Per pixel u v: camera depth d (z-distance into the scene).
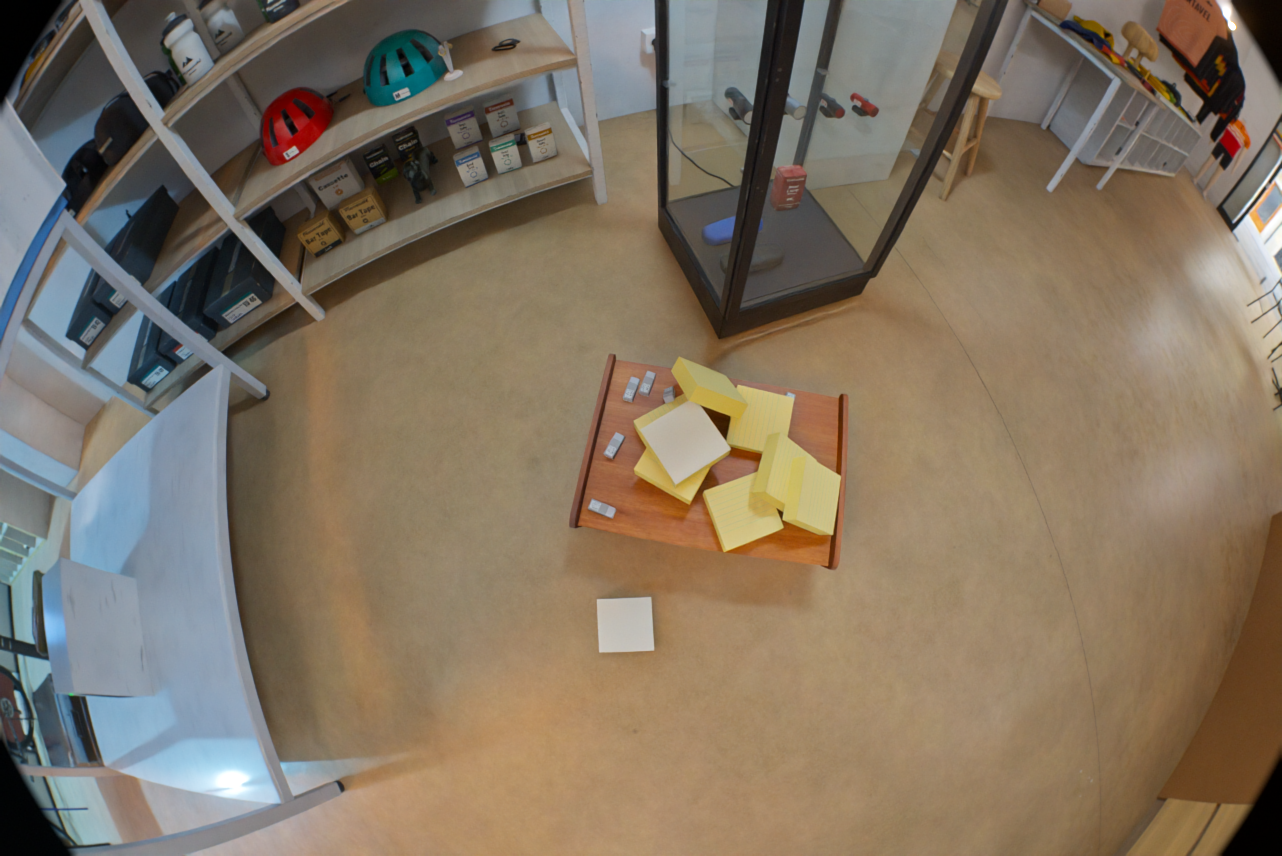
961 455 0.921
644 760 0.722
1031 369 1.001
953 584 0.815
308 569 0.859
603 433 0.807
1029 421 0.944
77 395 0.908
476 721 0.750
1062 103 1.407
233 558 0.860
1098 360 1.011
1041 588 0.784
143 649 0.526
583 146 1.162
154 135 0.378
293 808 0.474
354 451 0.967
